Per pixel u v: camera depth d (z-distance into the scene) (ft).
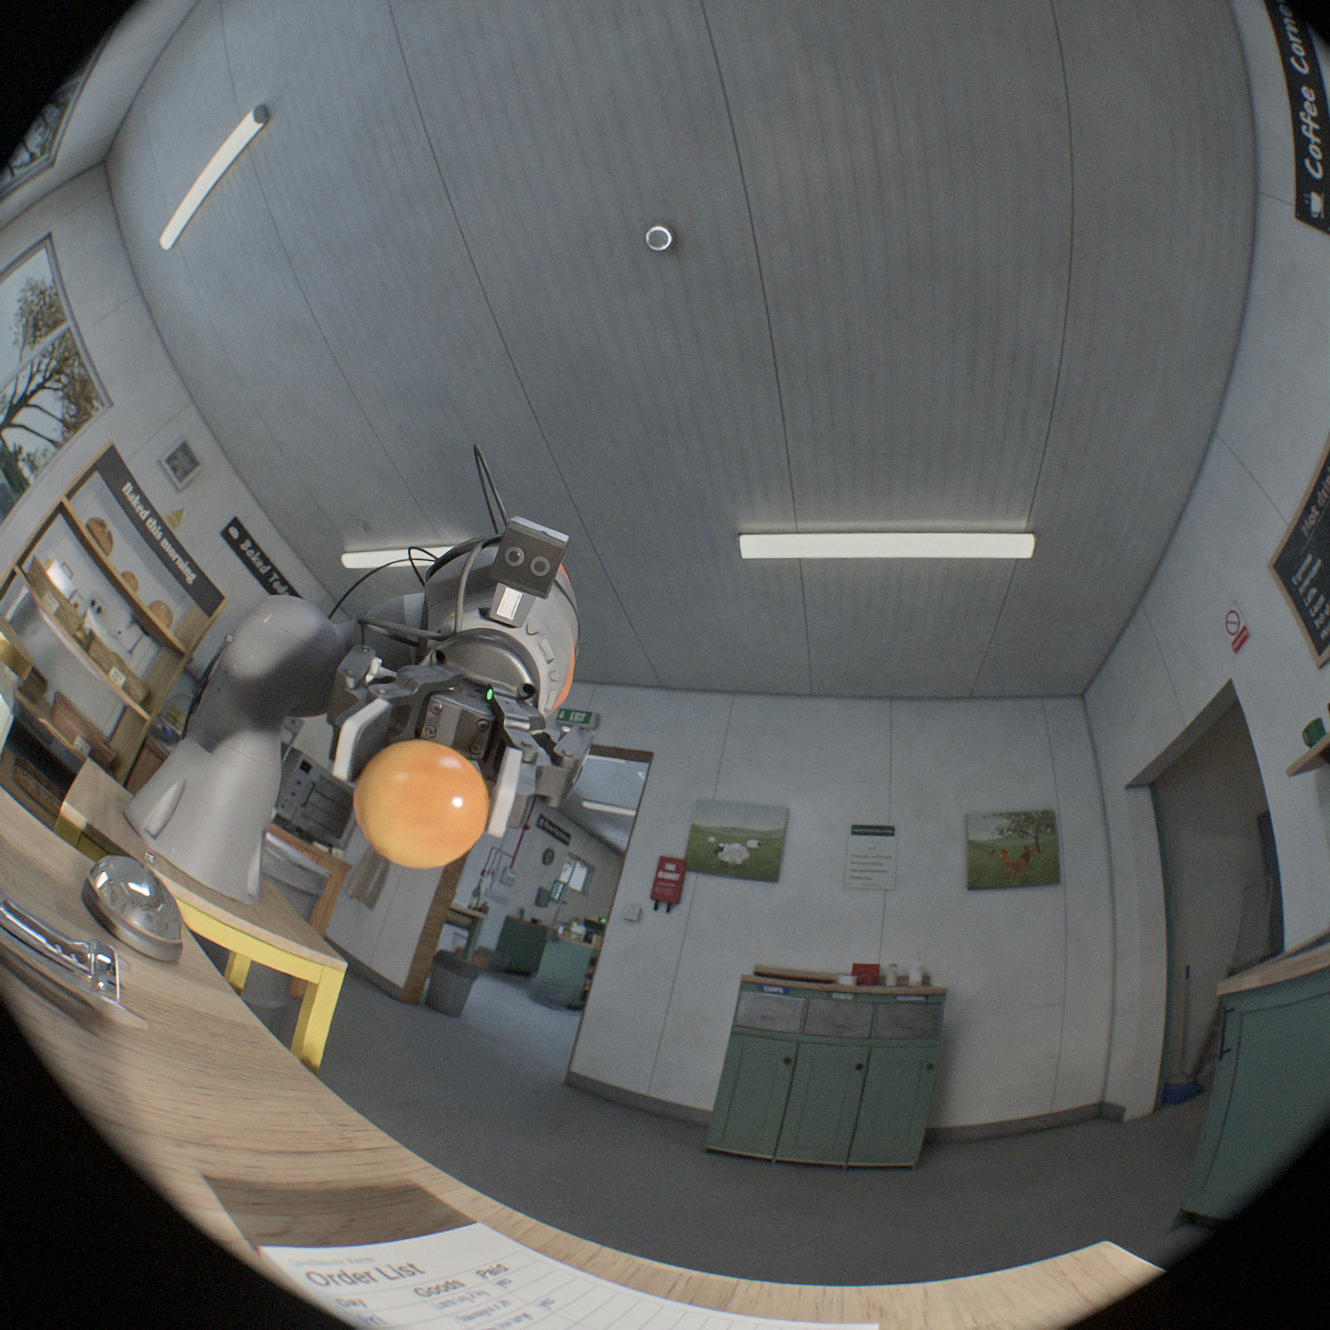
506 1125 3.766
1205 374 4.224
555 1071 6.890
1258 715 3.762
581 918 27.236
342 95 3.288
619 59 3.357
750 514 7.979
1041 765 9.020
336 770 0.428
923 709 10.721
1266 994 1.150
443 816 0.418
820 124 3.718
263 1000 2.631
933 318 5.106
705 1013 7.167
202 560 8.750
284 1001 2.980
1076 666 9.089
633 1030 7.059
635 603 10.272
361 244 5.204
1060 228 3.800
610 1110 5.481
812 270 5.029
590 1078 6.345
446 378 6.940
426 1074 4.421
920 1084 4.519
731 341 5.910
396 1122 2.644
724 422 6.827
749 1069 5.295
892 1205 2.469
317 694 1.903
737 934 8.204
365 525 10.080
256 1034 0.400
